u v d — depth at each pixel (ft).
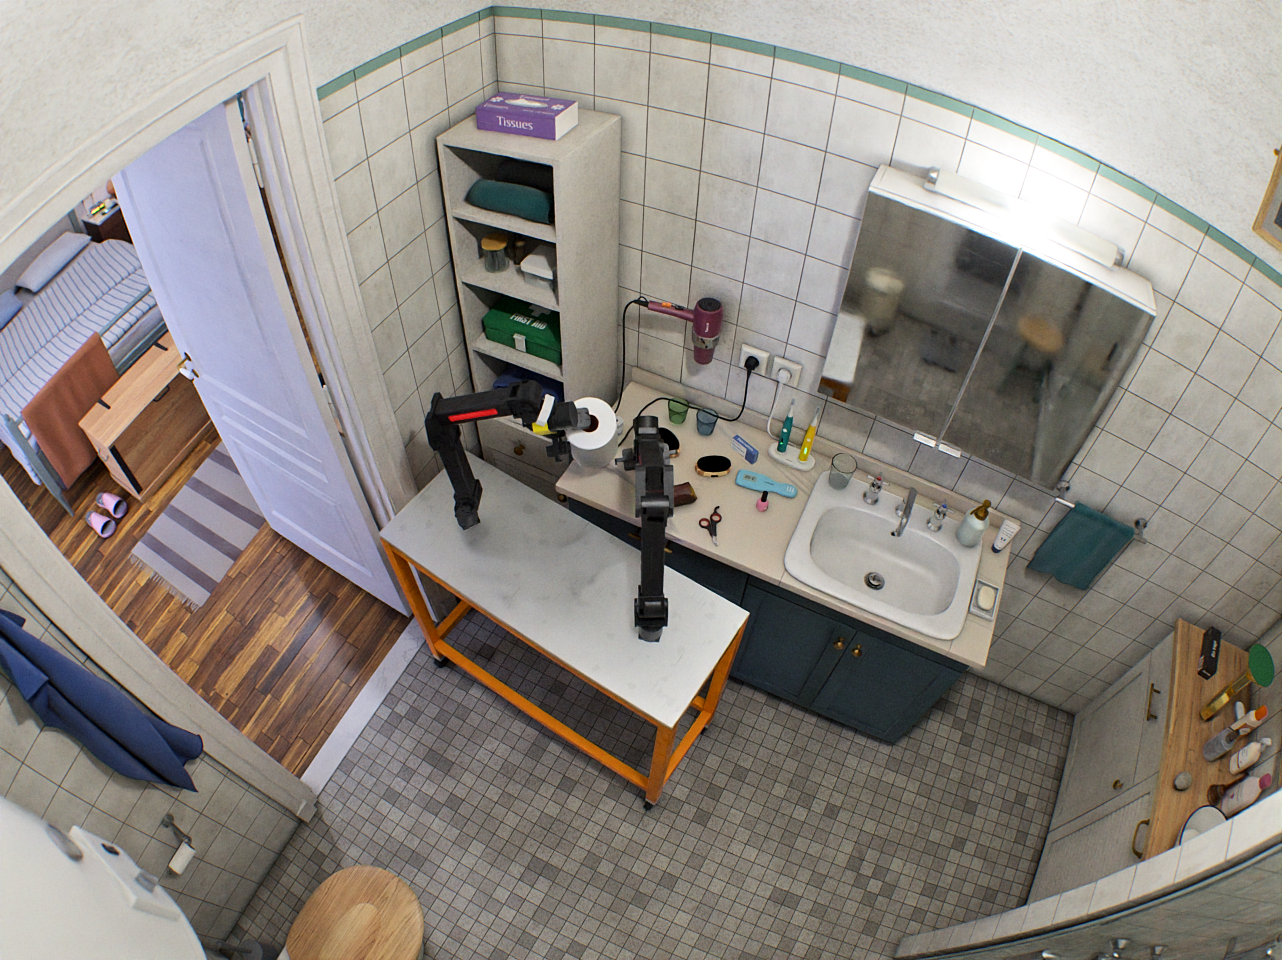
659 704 5.719
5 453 10.828
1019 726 8.419
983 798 7.852
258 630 9.025
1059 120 3.899
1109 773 6.468
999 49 3.758
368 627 9.162
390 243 5.631
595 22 5.006
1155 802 5.035
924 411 5.805
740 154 5.430
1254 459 4.646
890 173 4.819
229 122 3.903
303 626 9.110
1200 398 4.677
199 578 9.432
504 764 8.158
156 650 8.689
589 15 4.973
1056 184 4.268
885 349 5.565
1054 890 6.230
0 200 2.255
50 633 3.562
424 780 7.975
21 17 1.679
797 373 6.785
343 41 4.057
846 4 4.068
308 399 6.143
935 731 8.437
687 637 6.085
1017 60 3.745
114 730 3.920
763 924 7.039
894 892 7.199
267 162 4.192
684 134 5.513
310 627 9.108
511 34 5.390
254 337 5.891
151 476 10.206
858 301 5.369
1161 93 3.244
